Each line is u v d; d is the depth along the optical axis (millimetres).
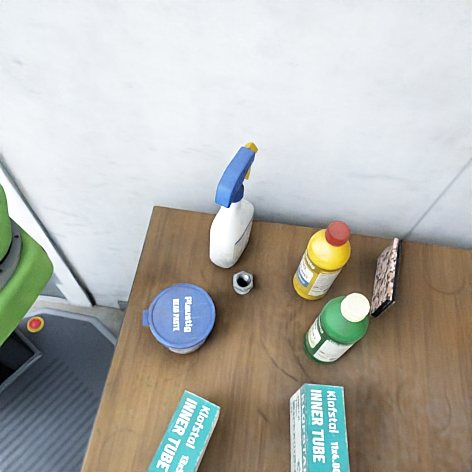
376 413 719
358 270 846
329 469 563
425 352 774
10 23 628
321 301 809
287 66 622
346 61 603
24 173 949
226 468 667
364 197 861
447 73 602
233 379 731
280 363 749
